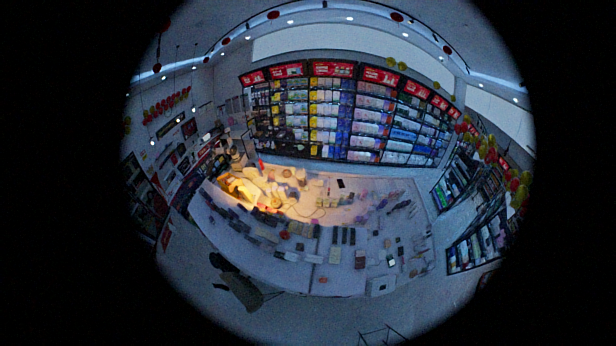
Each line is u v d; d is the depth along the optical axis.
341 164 2.872
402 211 1.001
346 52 1.751
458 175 1.015
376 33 1.276
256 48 1.591
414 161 2.675
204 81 1.450
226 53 1.296
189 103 1.108
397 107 1.970
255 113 2.515
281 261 0.379
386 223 0.910
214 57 1.005
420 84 1.390
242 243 0.392
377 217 0.990
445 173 1.462
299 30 1.401
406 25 0.577
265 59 1.854
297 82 1.922
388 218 0.959
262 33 1.217
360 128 2.354
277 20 0.846
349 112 2.188
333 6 0.649
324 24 1.290
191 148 1.493
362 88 1.883
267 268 0.299
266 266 0.310
